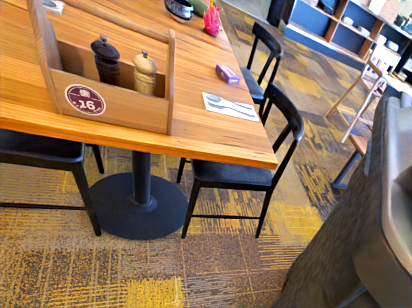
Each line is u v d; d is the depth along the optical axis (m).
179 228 1.420
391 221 0.355
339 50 5.245
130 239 1.265
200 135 0.816
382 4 4.760
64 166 0.909
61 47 0.642
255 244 1.606
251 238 1.620
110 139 0.663
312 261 0.897
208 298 1.279
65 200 1.263
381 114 0.749
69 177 1.342
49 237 1.139
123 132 0.685
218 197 1.704
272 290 1.464
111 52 0.618
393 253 0.347
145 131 0.722
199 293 1.274
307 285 0.796
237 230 1.610
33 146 0.857
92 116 0.655
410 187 0.434
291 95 3.262
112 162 1.509
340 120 3.477
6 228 1.097
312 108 3.304
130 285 1.160
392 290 0.356
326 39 5.133
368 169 0.571
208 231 1.513
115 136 0.665
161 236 1.343
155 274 1.236
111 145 0.676
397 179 0.431
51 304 1.006
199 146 0.783
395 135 0.586
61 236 1.161
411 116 0.638
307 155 2.534
